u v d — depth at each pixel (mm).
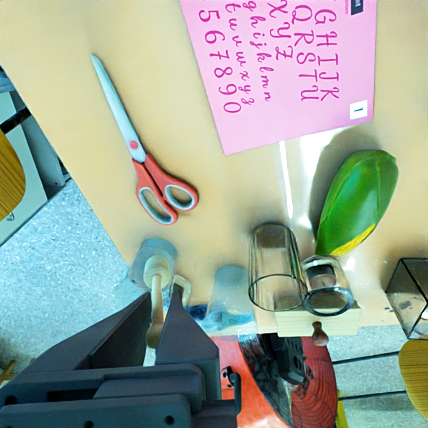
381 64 255
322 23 241
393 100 272
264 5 238
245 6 239
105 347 104
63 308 1921
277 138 304
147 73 280
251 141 309
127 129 308
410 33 240
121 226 404
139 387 77
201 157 328
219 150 321
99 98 300
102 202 382
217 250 413
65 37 269
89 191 373
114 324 117
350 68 258
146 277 213
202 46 258
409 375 656
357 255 392
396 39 243
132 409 68
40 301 1899
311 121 290
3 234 887
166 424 68
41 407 69
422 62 251
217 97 284
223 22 247
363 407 2350
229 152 317
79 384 79
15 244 1584
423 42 243
